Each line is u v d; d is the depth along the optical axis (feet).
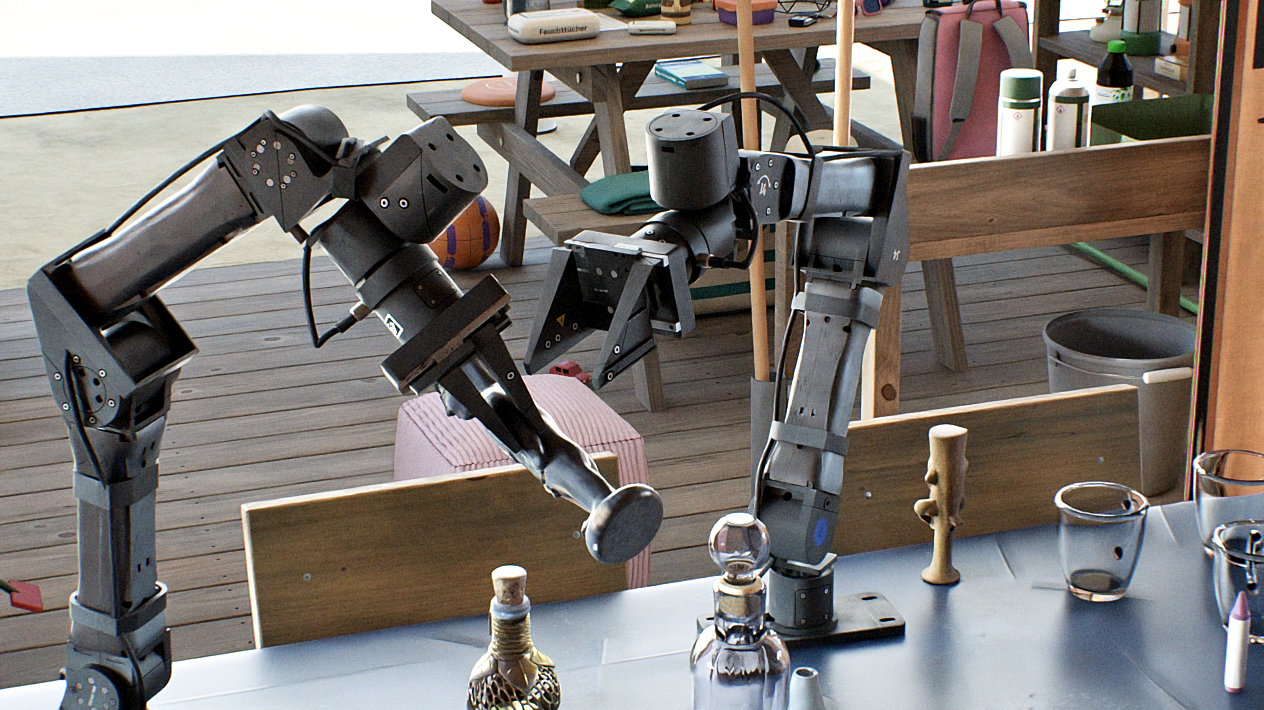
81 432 5.414
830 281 6.649
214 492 14.422
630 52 15.685
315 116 5.080
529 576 7.293
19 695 6.490
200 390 16.236
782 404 12.265
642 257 5.503
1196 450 11.578
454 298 5.070
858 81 19.176
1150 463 12.400
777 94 18.966
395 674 6.603
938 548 7.134
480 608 7.250
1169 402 12.267
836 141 10.896
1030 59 15.660
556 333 5.623
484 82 18.715
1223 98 10.952
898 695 6.442
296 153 4.983
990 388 16.079
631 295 5.455
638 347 5.523
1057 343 12.815
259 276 18.866
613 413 12.362
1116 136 11.731
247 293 18.418
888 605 6.923
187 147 23.192
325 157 4.949
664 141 5.613
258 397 16.081
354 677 6.588
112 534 5.532
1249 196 11.261
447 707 6.408
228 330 17.519
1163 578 7.162
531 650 6.211
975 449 7.720
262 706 6.427
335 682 6.560
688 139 5.597
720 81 18.900
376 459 14.925
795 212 6.126
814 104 17.700
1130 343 12.955
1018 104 11.206
